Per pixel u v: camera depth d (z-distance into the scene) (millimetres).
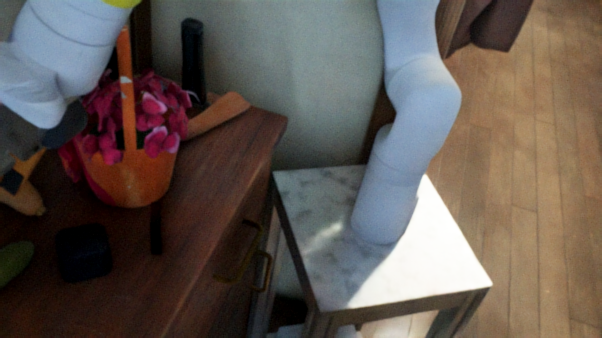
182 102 726
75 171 695
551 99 2853
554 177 2376
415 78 771
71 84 444
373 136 1180
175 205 751
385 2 694
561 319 1820
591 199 2304
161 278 662
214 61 1199
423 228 1013
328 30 1076
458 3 959
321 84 1155
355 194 1051
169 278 664
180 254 693
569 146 2565
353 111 1172
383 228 939
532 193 2274
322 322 867
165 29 1186
